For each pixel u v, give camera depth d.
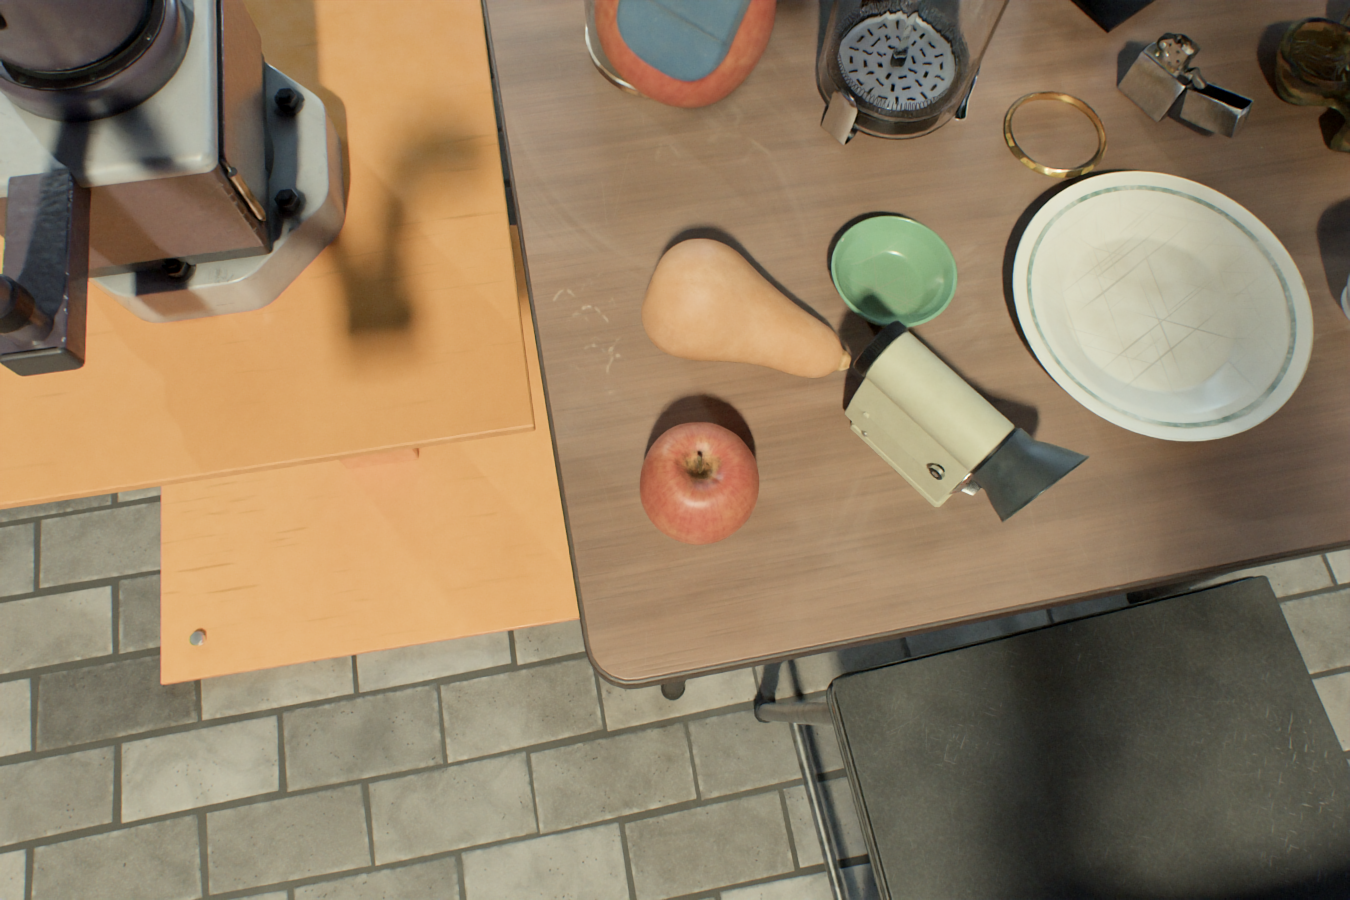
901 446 0.511
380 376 0.743
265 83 0.771
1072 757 0.758
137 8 0.588
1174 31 0.646
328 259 0.776
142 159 0.598
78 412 0.726
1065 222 0.575
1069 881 0.727
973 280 0.578
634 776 1.192
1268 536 0.530
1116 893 0.726
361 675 1.222
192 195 0.635
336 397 0.736
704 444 0.481
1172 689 0.777
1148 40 0.643
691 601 0.510
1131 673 0.781
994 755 0.757
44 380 0.734
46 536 1.271
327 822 1.165
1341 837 0.743
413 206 0.794
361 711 1.208
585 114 0.610
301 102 0.768
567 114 0.610
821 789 1.194
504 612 1.242
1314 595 1.295
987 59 0.634
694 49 0.299
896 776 0.750
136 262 0.694
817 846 1.172
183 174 0.608
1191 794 0.751
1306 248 0.593
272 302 0.761
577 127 0.607
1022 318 0.548
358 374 0.743
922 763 0.753
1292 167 0.612
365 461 1.283
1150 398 0.546
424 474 1.300
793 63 0.628
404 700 1.214
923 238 0.567
